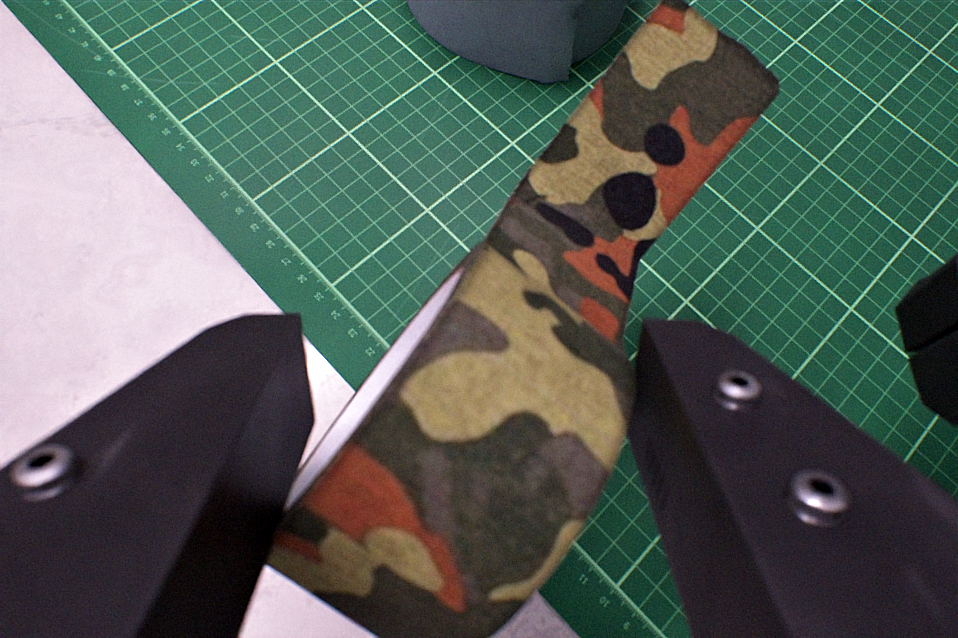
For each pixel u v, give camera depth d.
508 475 0.092
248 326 0.105
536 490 0.092
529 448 0.093
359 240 0.243
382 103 0.266
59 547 0.064
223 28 0.273
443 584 0.092
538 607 0.205
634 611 0.204
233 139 0.254
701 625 0.080
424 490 0.089
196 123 0.255
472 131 0.265
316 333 0.228
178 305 0.230
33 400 0.214
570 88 0.278
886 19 0.311
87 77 0.258
